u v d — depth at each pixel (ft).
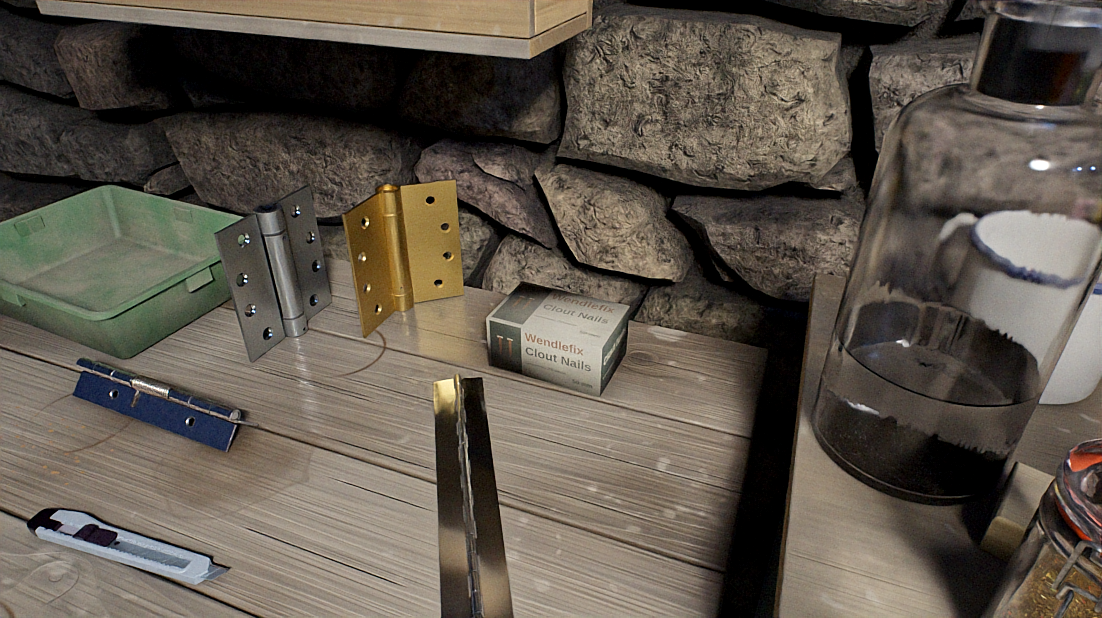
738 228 1.954
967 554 0.984
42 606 1.182
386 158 2.394
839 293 1.614
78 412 1.615
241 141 2.521
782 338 2.165
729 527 1.338
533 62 2.023
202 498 1.389
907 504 1.063
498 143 2.311
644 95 1.881
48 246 2.200
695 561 1.274
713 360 1.809
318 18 1.463
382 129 2.390
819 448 1.168
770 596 1.895
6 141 3.040
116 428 1.568
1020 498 0.982
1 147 3.079
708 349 1.852
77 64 2.590
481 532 1.316
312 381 1.721
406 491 1.412
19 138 3.006
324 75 2.271
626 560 1.271
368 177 2.405
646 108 1.899
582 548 1.293
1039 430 1.210
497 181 2.220
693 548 1.295
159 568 1.221
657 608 1.187
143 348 1.813
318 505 1.378
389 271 1.931
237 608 1.194
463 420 1.571
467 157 2.236
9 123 2.978
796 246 1.915
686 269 2.185
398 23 1.401
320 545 1.295
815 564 0.968
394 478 1.442
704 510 1.374
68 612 1.173
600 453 1.510
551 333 1.647
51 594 1.202
